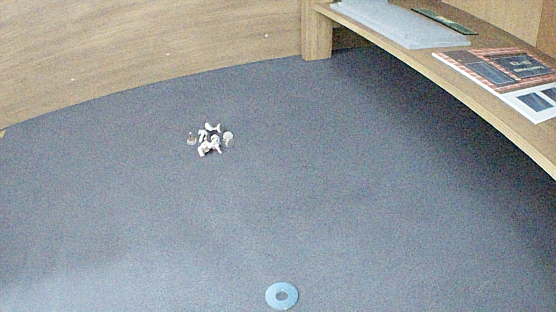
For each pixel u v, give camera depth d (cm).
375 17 82.7
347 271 52.3
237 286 50.7
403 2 107.4
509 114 50.9
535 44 82.9
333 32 116.6
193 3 95.3
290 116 86.5
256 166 72.2
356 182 67.7
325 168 71.2
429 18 93.0
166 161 74.2
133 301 48.0
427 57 68.1
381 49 121.8
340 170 70.6
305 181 68.3
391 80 101.7
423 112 87.5
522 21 84.7
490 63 66.6
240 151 76.1
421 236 56.7
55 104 95.3
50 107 95.1
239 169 71.6
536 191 63.1
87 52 91.1
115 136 82.5
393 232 57.8
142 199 65.2
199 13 97.8
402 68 108.9
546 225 55.6
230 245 56.8
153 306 47.5
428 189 65.5
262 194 65.9
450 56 68.0
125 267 52.9
